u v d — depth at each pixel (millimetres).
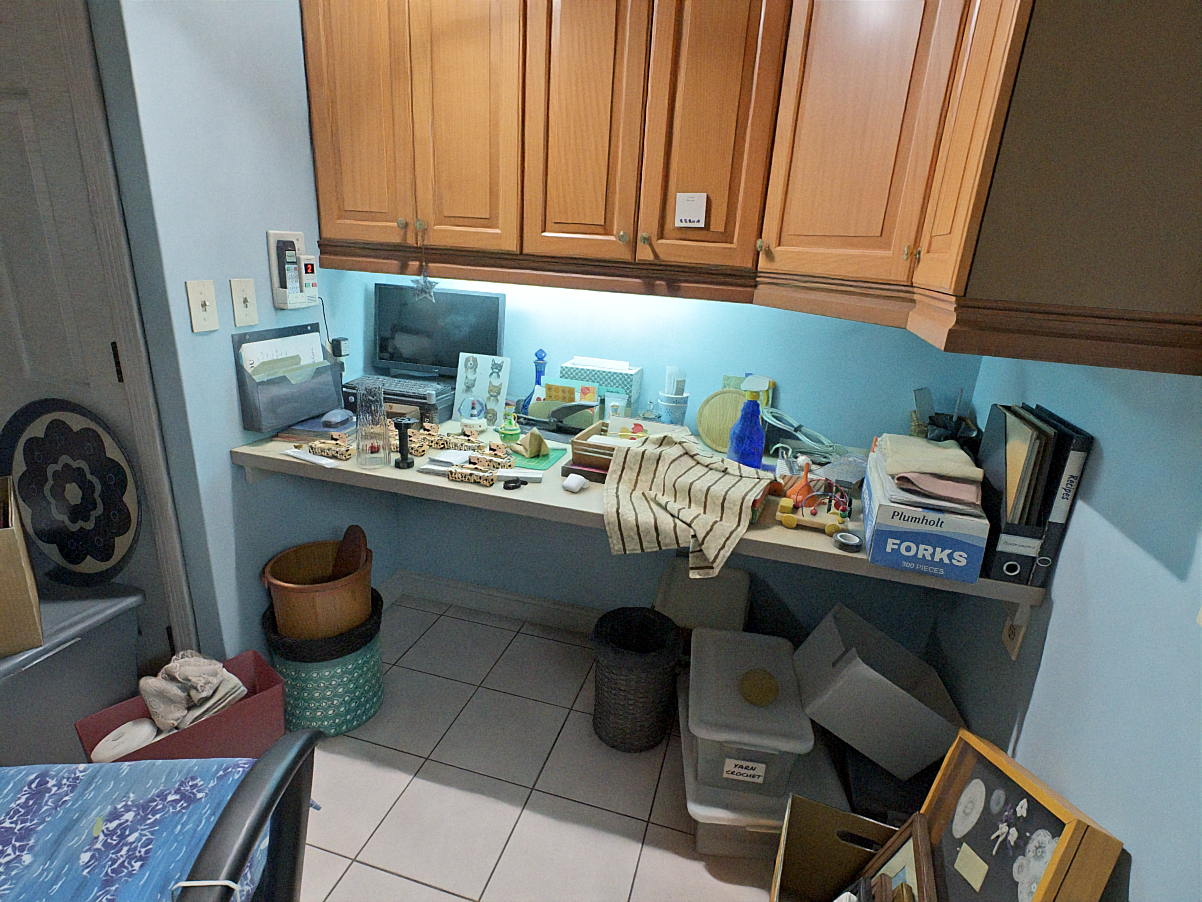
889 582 1935
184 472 1503
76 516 1584
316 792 1572
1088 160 774
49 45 1255
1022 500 1125
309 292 1702
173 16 1285
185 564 1595
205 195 1411
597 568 2203
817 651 1528
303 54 1624
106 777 868
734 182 1429
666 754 1761
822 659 1487
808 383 1825
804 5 1265
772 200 1396
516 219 1583
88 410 1497
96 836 791
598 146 1480
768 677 1449
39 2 1233
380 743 1735
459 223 1635
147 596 1674
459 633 2237
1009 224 815
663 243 1504
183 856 771
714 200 1446
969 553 1134
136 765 889
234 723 1474
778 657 1651
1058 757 1026
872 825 1273
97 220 1336
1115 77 744
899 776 1442
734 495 1330
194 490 1511
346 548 1789
